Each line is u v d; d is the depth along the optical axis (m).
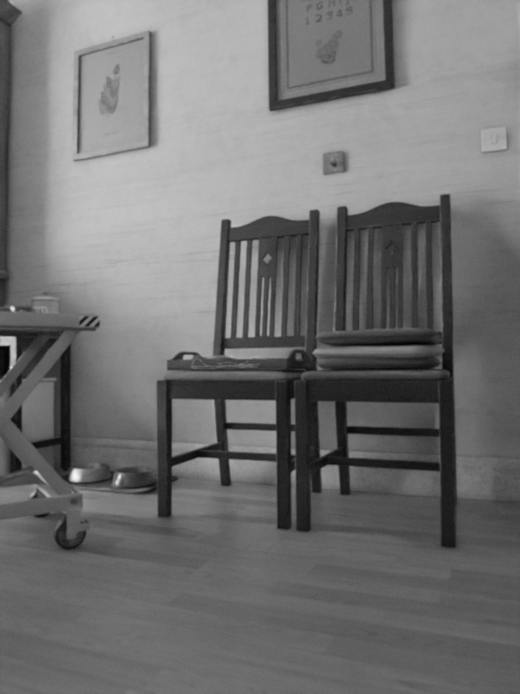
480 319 1.931
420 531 1.552
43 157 2.695
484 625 0.986
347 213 2.066
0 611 1.061
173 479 2.255
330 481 2.094
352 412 2.089
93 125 2.573
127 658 0.890
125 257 2.494
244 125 2.294
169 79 2.438
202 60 2.379
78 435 2.561
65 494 1.444
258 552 1.397
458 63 1.982
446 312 1.829
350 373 1.538
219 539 1.505
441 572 1.244
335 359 1.569
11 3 2.683
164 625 1.005
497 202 1.921
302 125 2.199
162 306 2.413
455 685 0.802
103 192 2.552
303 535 1.532
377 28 2.086
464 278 1.954
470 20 1.971
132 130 2.490
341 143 2.137
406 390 1.470
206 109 2.363
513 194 1.902
